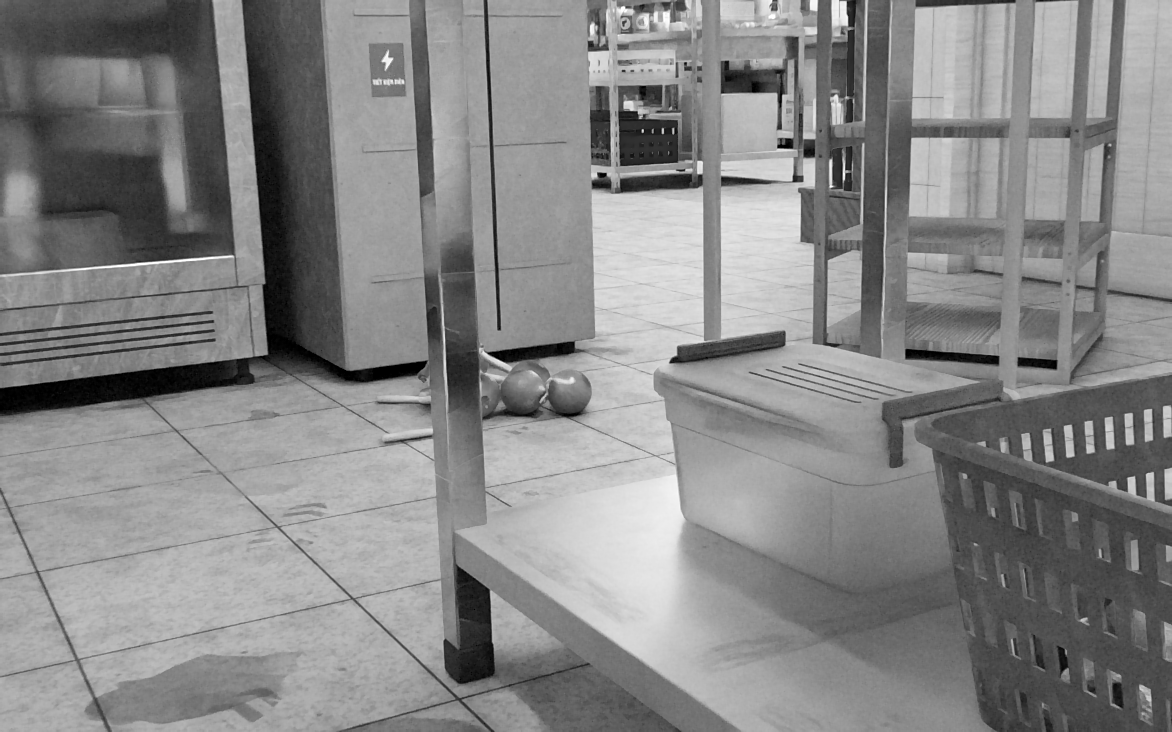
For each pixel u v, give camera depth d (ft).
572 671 4.357
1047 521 3.005
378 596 5.026
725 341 4.263
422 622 4.776
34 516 6.052
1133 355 8.894
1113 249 11.258
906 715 2.907
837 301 11.220
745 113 22.778
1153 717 2.404
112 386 8.637
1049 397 2.995
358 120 8.175
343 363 8.493
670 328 10.191
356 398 8.165
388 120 8.272
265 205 9.552
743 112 22.751
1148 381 3.144
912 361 8.500
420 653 4.519
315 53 8.146
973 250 8.248
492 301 8.875
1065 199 11.682
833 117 28.745
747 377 3.983
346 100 8.114
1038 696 2.675
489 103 3.384
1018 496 2.961
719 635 3.342
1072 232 7.882
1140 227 11.047
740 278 12.587
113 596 5.083
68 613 4.928
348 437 7.276
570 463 6.697
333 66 8.034
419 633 4.682
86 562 5.452
